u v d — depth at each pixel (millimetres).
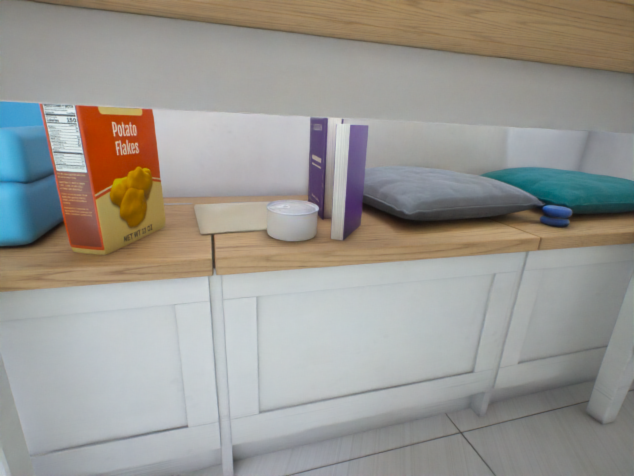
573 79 515
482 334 735
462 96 473
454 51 448
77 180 444
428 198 658
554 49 412
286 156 899
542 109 517
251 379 604
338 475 682
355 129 548
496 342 755
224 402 609
